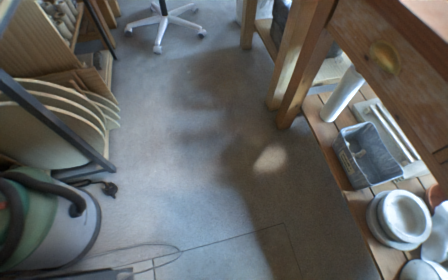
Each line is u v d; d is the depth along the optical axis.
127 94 1.288
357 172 0.778
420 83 0.389
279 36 1.164
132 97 1.277
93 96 0.986
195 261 0.858
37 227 0.572
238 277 0.834
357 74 0.740
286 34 0.850
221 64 1.440
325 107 0.952
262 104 1.281
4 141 0.721
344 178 0.855
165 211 0.959
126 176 1.033
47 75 0.882
